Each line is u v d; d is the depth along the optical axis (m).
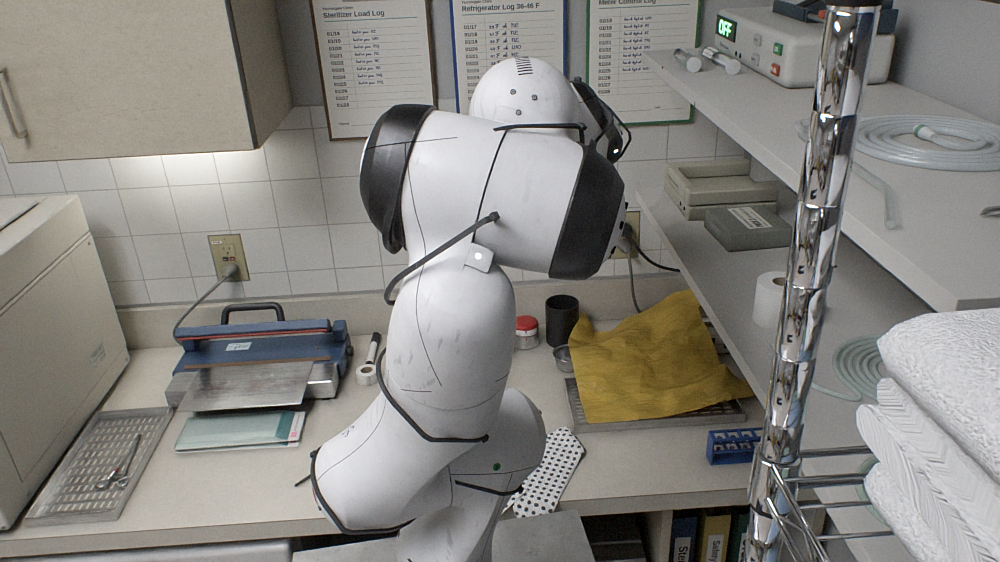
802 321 0.442
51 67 1.172
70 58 1.168
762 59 1.106
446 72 1.530
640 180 1.657
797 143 0.819
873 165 0.745
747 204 1.299
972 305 0.501
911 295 1.043
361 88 1.518
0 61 1.164
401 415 0.636
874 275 1.101
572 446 1.367
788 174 0.753
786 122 0.895
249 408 1.532
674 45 1.515
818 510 1.341
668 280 1.759
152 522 1.253
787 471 0.490
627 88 1.550
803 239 0.421
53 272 1.399
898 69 1.071
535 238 0.569
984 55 0.892
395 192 0.570
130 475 1.361
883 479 0.428
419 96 1.533
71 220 1.471
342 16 1.453
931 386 0.363
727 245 1.187
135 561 1.276
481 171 0.559
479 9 1.462
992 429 0.327
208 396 1.483
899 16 1.061
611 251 0.594
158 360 1.711
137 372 1.669
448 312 0.557
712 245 1.217
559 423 1.449
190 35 1.163
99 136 1.226
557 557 1.105
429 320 0.560
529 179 0.561
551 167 0.567
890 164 0.746
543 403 1.509
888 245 0.578
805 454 0.502
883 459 0.420
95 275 1.551
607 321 1.792
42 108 1.200
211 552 1.280
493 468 0.774
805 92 1.025
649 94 1.558
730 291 1.074
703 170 1.415
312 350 1.628
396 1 1.446
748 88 1.058
